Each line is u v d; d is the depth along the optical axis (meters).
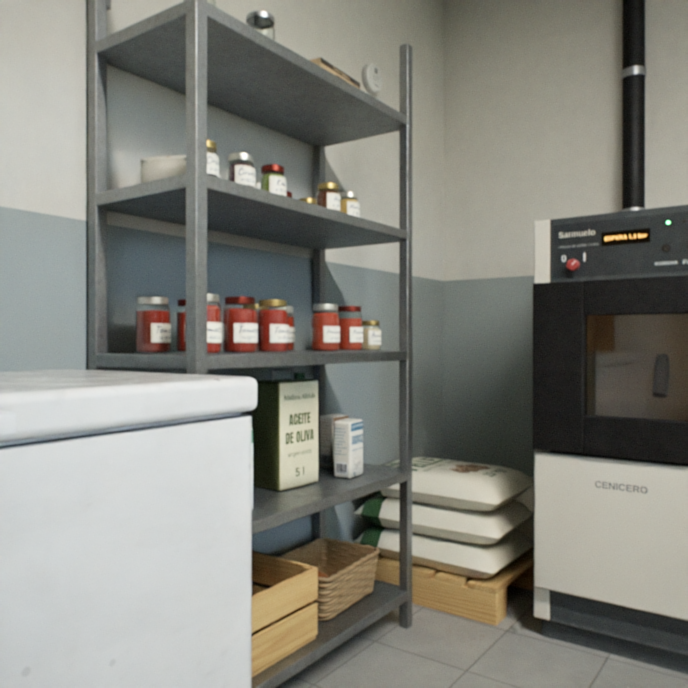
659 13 2.536
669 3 2.516
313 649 1.646
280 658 1.592
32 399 0.760
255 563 1.824
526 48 2.846
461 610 2.119
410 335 2.040
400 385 2.041
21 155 1.416
